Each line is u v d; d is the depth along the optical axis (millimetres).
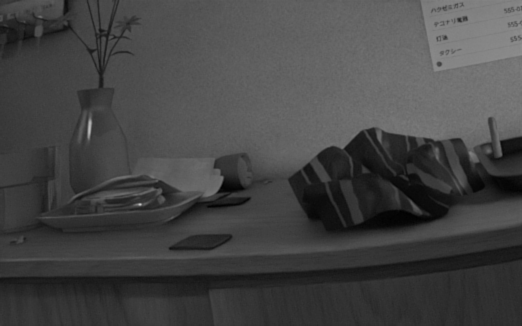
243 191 617
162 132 753
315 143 711
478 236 309
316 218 419
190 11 800
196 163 644
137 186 523
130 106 774
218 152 730
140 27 809
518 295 307
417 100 705
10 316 371
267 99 740
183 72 774
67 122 787
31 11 845
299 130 720
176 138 747
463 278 316
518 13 711
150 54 792
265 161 715
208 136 739
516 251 314
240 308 332
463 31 717
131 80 786
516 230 306
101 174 601
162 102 766
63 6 834
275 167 711
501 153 563
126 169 646
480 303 309
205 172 631
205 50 777
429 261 321
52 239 419
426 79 710
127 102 777
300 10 768
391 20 741
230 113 743
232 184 624
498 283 311
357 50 738
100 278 352
